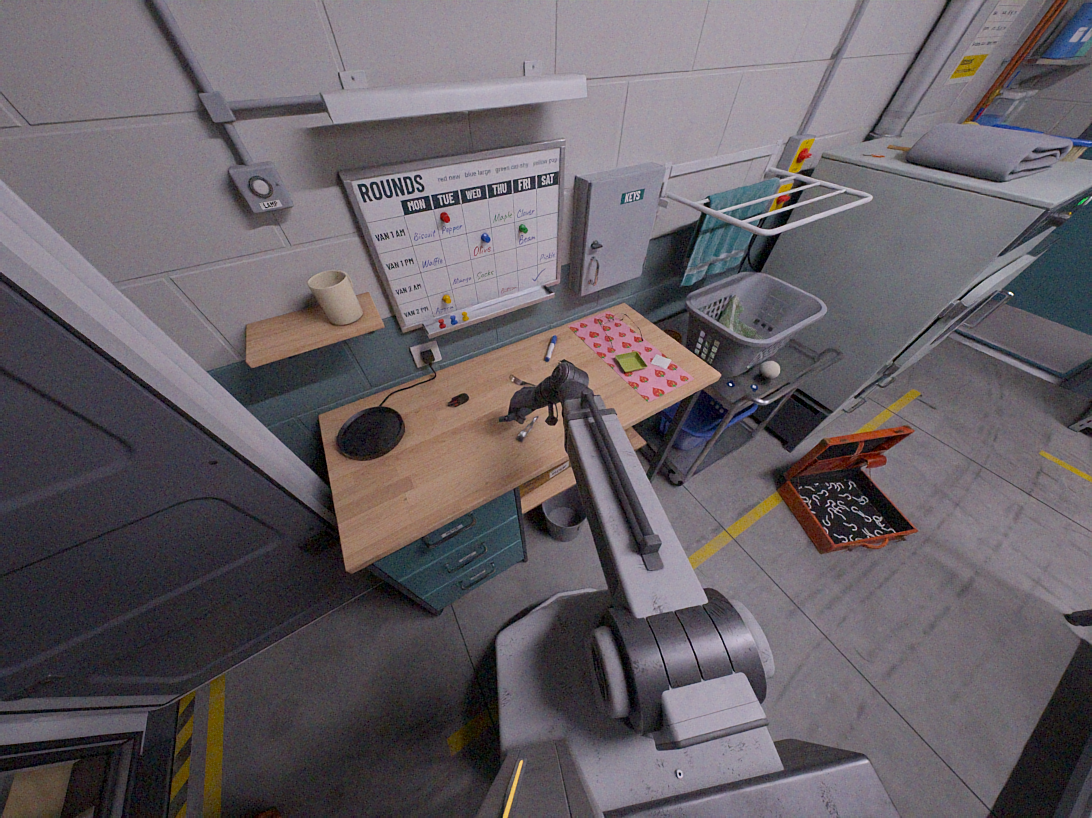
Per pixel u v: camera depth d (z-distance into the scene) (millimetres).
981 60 1585
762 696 331
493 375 1127
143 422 580
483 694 1249
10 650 742
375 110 565
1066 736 1163
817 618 1399
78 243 570
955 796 1076
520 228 939
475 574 1272
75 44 455
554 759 305
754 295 1480
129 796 1086
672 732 300
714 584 1487
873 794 385
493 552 1212
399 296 898
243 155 585
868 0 1016
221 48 515
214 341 763
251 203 619
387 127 673
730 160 1186
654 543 395
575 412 619
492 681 1274
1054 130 1944
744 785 391
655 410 1030
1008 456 1907
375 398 1063
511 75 719
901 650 1326
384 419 986
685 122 1007
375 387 1070
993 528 1639
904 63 1332
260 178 602
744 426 1877
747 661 331
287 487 855
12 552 605
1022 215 991
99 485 609
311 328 756
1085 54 1791
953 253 1133
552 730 429
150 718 1235
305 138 625
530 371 1139
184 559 830
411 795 1087
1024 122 2015
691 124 1022
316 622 1405
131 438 586
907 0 1131
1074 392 2226
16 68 445
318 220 715
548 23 694
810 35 1029
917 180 1139
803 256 1513
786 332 1165
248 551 927
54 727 1000
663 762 410
